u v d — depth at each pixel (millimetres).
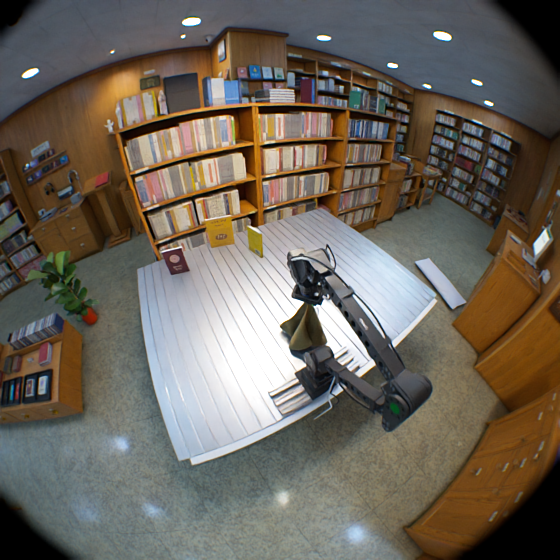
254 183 1625
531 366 575
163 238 1506
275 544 474
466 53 692
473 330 1311
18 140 1234
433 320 1640
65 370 1060
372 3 615
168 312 1057
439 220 3108
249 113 1251
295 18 1175
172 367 830
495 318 1069
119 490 645
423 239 2646
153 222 1399
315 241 1471
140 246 2753
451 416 933
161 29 1068
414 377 294
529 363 601
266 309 1062
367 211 2558
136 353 1554
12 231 1685
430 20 513
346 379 500
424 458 765
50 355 1045
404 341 1535
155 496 688
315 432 1099
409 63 1814
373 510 576
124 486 685
